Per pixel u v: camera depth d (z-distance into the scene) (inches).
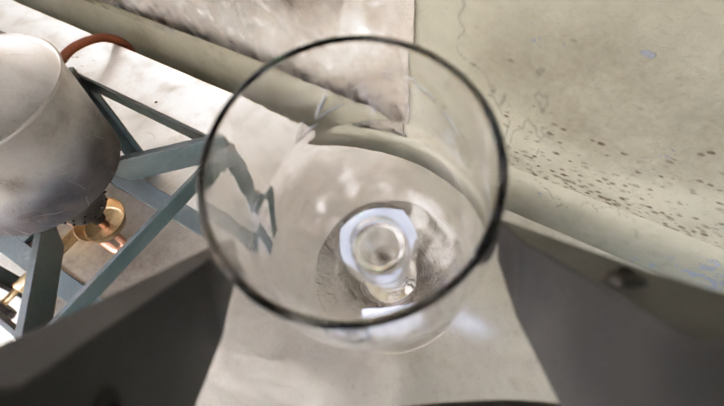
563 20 15.64
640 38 14.72
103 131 14.82
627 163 18.75
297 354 18.60
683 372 2.03
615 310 2.45
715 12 13.06
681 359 2.03
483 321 18.79
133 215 23.12
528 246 3.36
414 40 19.88
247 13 24.45
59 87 12.76
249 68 28.90
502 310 18.98
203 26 27.73
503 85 19.14
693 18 13.47
